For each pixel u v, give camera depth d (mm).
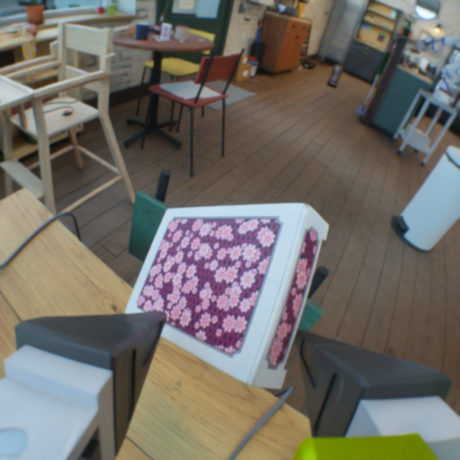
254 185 1860
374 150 2767
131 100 2511
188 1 2315
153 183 1701
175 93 1600
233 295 103
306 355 93
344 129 2988
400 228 1830
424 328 1269
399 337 1215
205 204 1647
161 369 302
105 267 383
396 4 4571
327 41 5979
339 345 85
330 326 1217
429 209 1559
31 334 55
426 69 4838
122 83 2325
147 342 82
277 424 275
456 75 2146
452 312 1375
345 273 1460
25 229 399
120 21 1887
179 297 124
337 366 65
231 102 2825
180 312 119
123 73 2264
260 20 3468
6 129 1052
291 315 92
